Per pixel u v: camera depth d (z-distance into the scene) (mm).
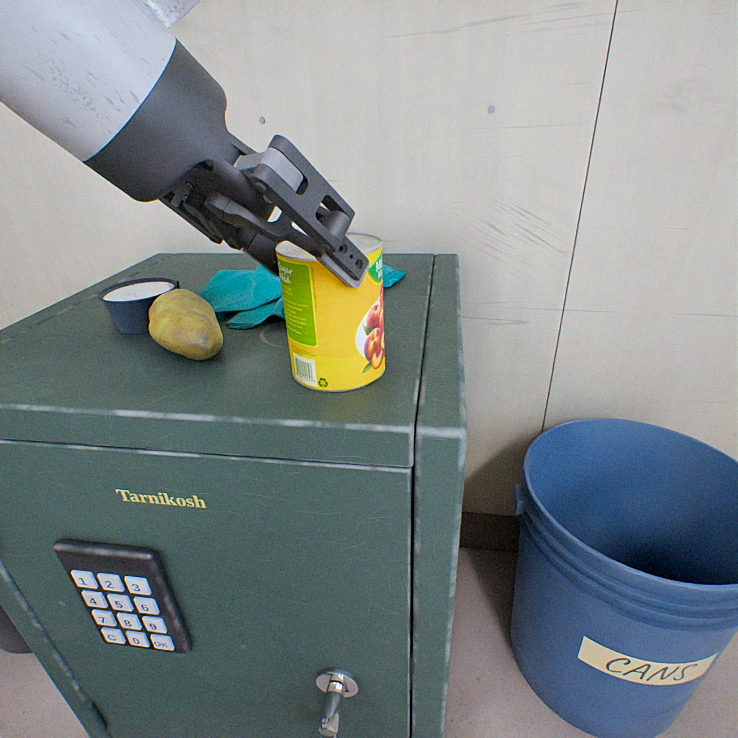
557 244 655
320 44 582
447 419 312
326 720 433
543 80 566
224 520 379
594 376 744
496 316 720
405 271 608
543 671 684
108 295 461
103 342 445
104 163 215
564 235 648
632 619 520
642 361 720
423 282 566
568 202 627
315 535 372
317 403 336
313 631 437
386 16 558
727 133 564
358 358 340
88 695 579
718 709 697
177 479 364
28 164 714
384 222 676
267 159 214
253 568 405
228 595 430
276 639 454
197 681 519
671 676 567
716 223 612
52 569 453
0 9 166
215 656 487
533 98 576
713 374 713
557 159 604
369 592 397
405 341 422
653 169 593
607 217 629
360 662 451
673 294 664
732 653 767
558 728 684
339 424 313
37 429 358
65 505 401
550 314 706
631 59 543
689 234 624
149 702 563
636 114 568
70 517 408
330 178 658
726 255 629
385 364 384
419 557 363
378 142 626
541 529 579
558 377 754
